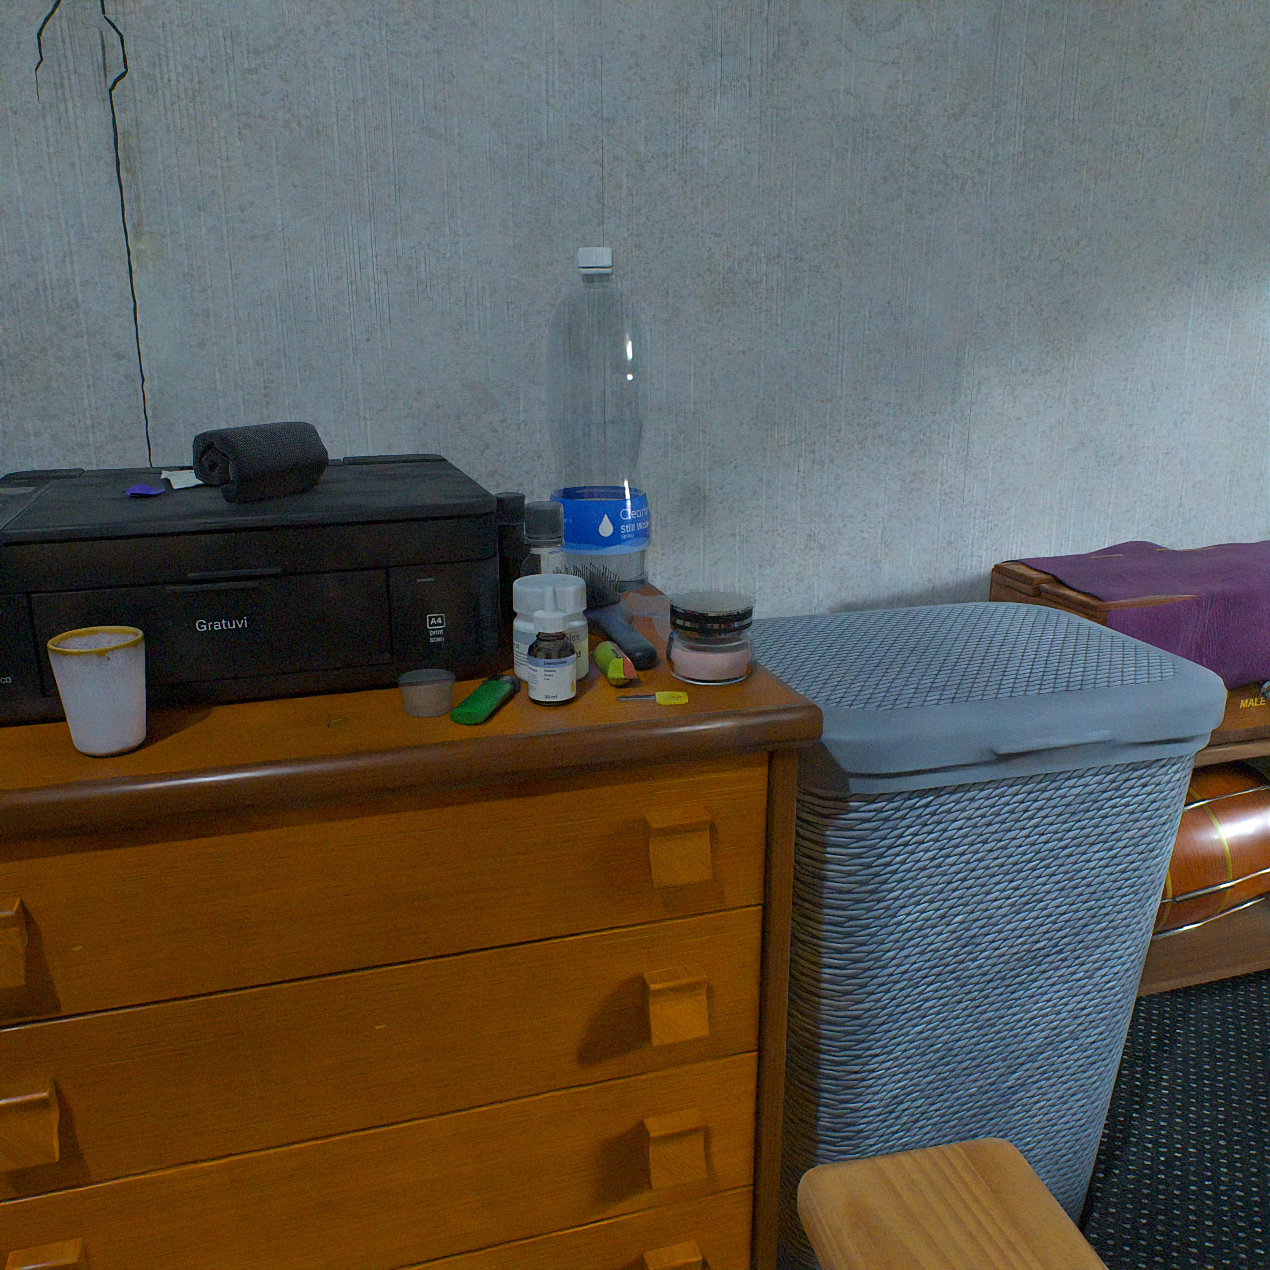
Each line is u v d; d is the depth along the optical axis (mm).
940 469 1567
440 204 1283
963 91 1430
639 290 1376
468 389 1347
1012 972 986
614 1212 870
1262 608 1383
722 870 814
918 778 880
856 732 859
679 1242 898
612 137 1318
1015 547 1638
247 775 677
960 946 959
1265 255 1631
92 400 1231
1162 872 1006
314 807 711
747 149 1369
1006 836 932
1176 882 1547
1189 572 1428
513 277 1328
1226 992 1630
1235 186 1585
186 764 683
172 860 693
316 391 1297
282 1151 770
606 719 757
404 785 707
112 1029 711
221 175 1209
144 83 1165
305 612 776
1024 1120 1055
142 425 1251
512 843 759
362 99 1230
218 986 724
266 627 770
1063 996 1013
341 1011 755
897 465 1545
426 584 797
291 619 774
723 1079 866
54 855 671
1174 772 961
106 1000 705
